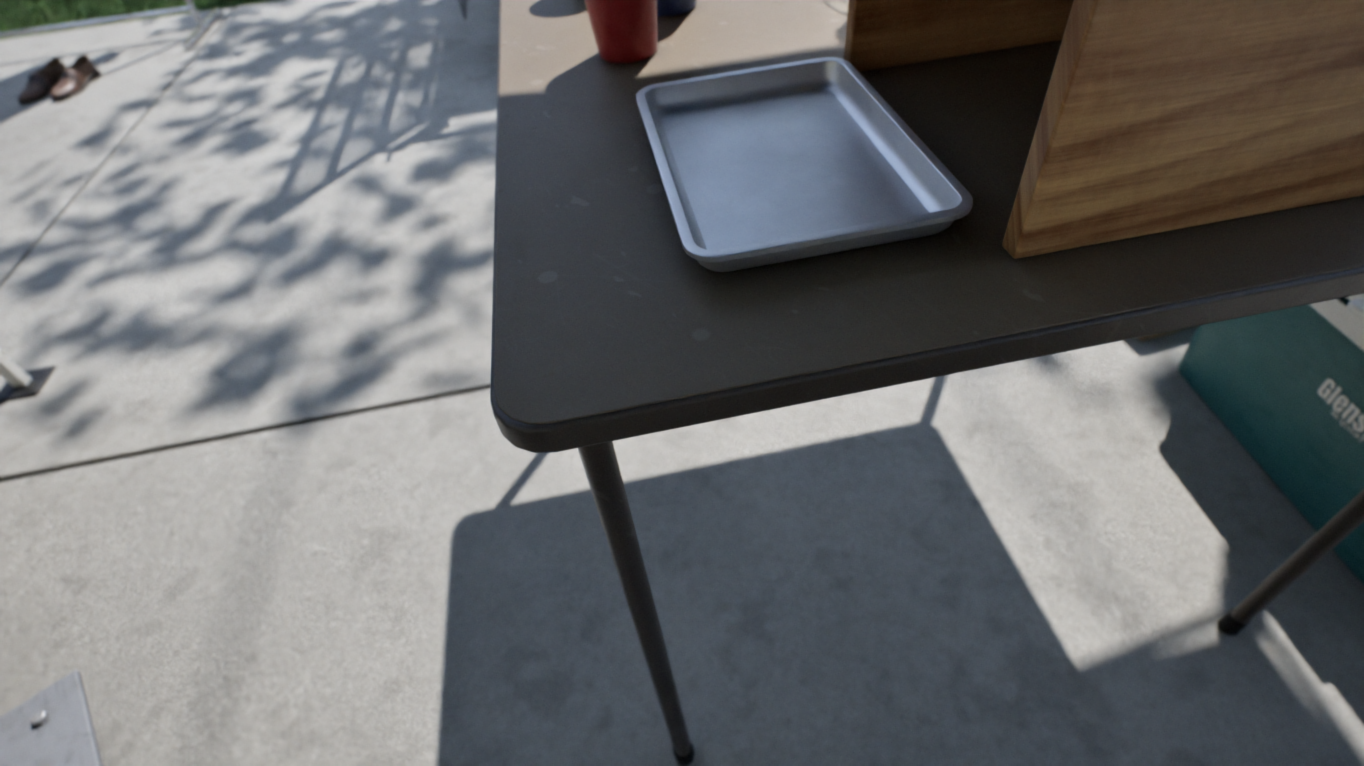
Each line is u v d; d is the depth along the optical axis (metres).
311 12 3.191
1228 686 0.903
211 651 1.043
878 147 0.504
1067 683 0.921
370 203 1.935
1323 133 0.384
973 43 0.604
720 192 0.478
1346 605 0.965
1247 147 0.380
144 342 1.577
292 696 0.986
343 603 1.082
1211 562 1.022
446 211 1.874
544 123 0.580
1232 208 0.411
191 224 1.930
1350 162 0.403
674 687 0.719
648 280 0.420
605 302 0.408
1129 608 0.984
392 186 1.993
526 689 0.968
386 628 1.047
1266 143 0.381
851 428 1.248
